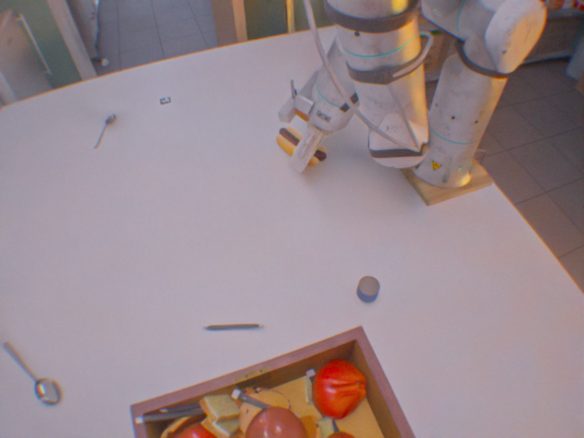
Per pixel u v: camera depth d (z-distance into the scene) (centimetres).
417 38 45.6
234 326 65.3
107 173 90.2
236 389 52.1
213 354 63.2
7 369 60.5
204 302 69.2
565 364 59.7
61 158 94.2
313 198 83.9
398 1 39.2
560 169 192.1
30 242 77.8
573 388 57.0
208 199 84.3
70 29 169.4
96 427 55.4
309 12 38.0
